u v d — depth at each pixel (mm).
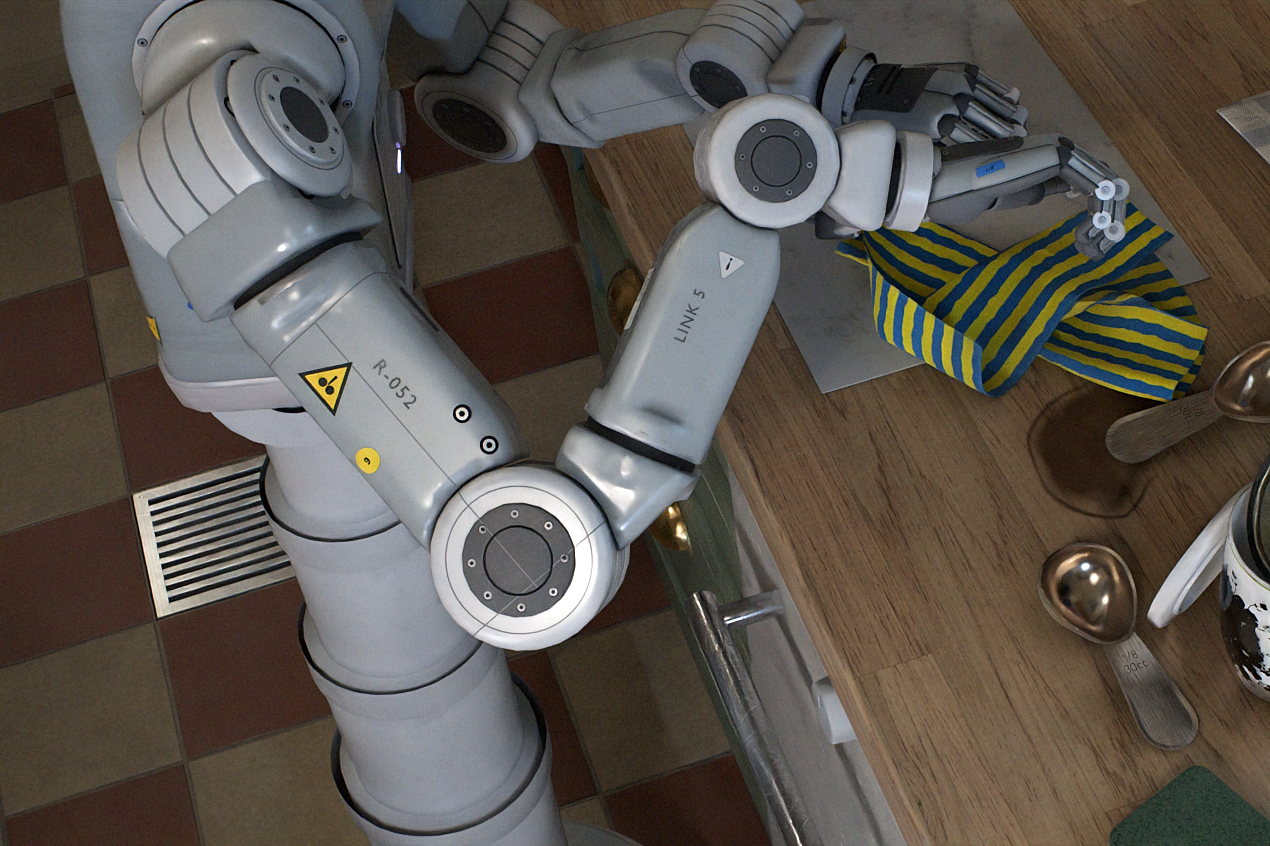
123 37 975
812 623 1154
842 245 1307
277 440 1207
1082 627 1115
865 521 1176
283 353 926
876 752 1089
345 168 947
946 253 1288
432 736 1455
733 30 1134
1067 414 1215
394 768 1484
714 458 1601
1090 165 932
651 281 931
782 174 906
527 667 2255
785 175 906
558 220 2700
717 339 921
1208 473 1180
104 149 1027
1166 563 1142
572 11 1493
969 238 1298
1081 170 931
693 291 916
